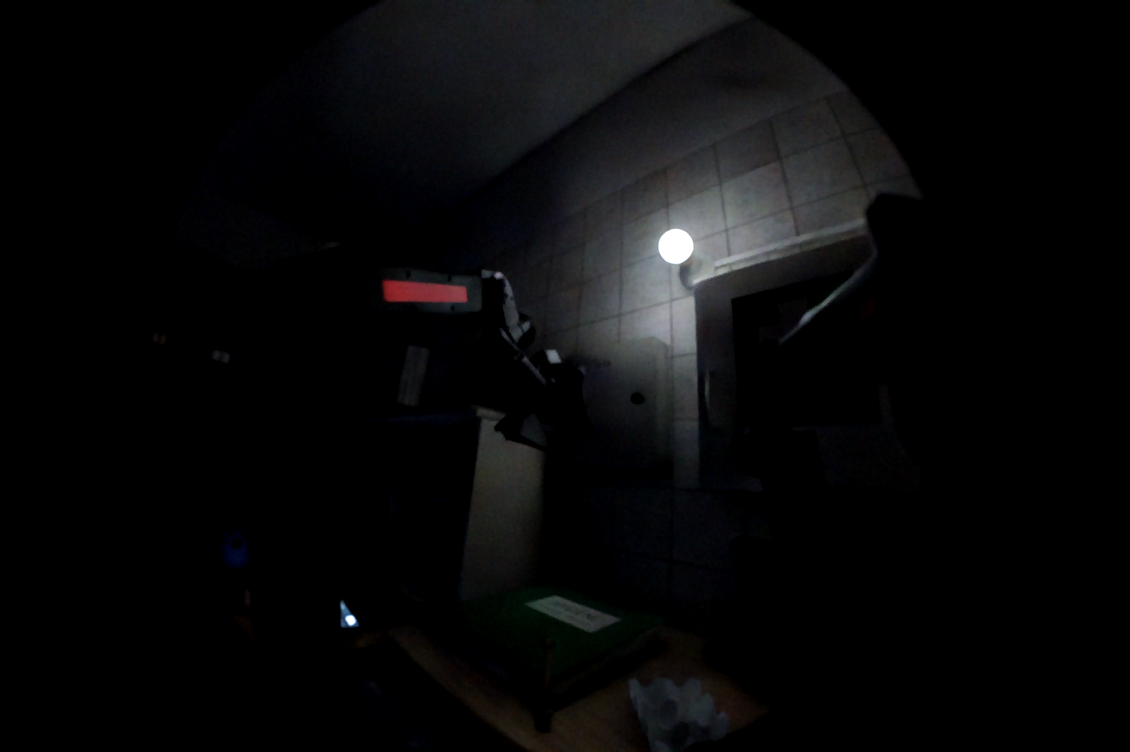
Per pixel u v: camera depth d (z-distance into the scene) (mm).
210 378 1438
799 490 295
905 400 120
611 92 1293
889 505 497
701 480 595
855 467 448
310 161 1688
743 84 894
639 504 809
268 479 212
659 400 788
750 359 357
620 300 1010
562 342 1128
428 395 1659
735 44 943
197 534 1284
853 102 662
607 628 554
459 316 385
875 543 495
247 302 1590
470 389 1424
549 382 508
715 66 980
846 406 475
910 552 449
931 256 101
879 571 238
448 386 1552
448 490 1232
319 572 213
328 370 215
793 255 580
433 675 441
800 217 716
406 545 1147
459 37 1111
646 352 813
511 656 439
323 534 220
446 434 1445
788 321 562
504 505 868
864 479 436
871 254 492
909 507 474
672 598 698
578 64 1195
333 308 218
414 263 2286
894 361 128
